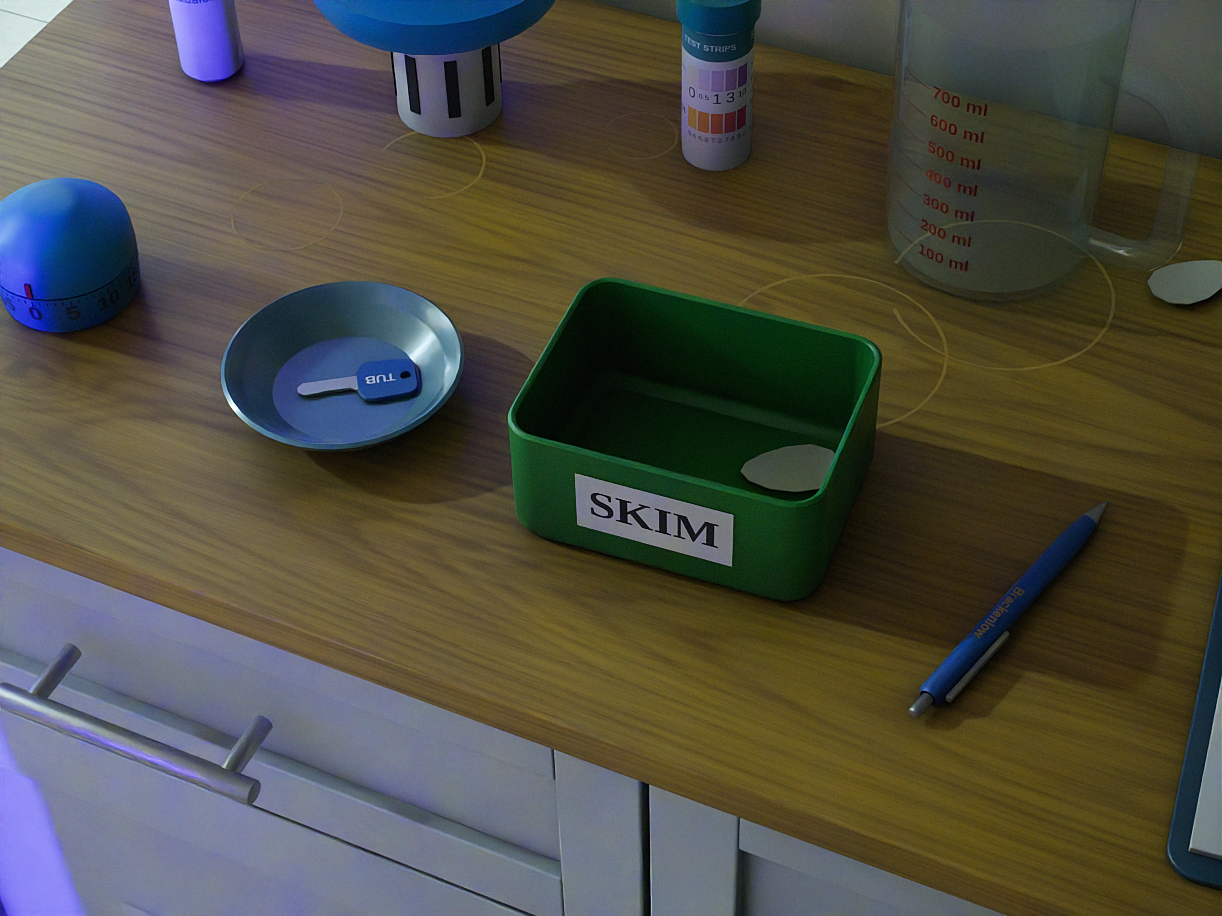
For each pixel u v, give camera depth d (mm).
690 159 1068
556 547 901
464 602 882
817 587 884
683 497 851
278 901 1095
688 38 1019
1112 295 999
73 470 936
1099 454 931
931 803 811
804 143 1079
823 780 819
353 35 1017
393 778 964
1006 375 965
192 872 1115
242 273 1021
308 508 919
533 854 954
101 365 980
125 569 901
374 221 1045
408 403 953
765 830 852
